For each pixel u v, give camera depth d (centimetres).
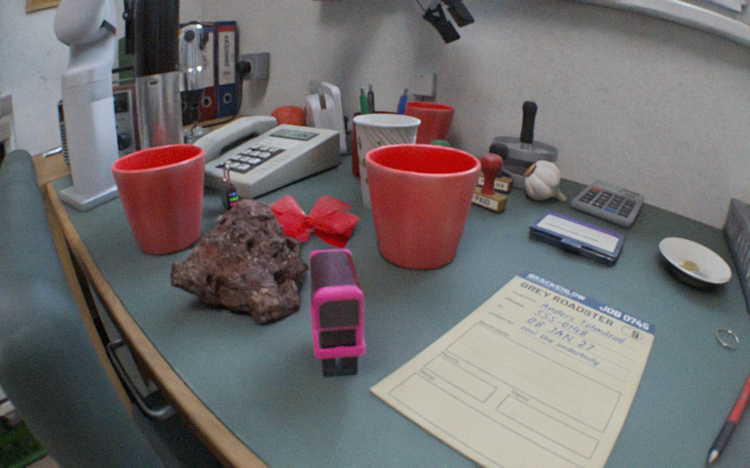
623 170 59.9
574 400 21.3
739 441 14.3
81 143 46.4
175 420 48.1
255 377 23.6
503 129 72.8
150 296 30.5
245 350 25.8
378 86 87.4
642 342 25.7
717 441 14.4
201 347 25.6
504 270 36.9
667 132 52.2
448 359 25.6
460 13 55.2
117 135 62.3
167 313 28.7
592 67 57.4
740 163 43.7
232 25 107.2
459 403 22.0
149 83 38.8
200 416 20.1
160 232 35.5
